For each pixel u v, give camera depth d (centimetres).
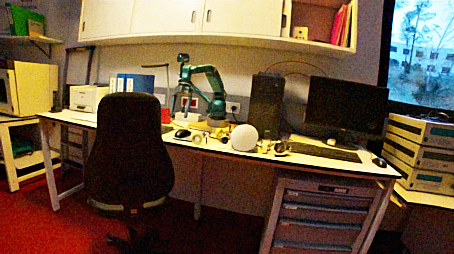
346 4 113.4
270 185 176.3
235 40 142.5
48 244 117.7
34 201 157.4
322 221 101.9
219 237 165.0
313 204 101.5
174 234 161.2
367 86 114.7
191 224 178.0
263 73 139.0
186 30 137.3
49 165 142.9
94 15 148.9
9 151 156.7
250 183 179.8
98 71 194.5
